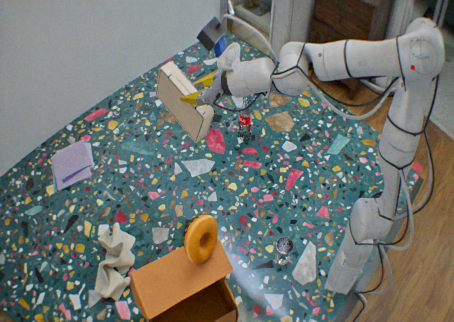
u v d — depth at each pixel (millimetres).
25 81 1191
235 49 849
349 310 1006
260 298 1032
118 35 1461
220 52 837
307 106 1572
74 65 1354
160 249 1122
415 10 4281
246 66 825
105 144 1397
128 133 1437
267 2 3622
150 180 1292
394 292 1809
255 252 1128
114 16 1392
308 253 1127
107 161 1341
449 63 3445
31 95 1245
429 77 565
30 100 1251
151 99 1572
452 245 1983
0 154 1229
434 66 543
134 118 1493
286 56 753
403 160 693
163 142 1410
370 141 1454
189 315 990
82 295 1002
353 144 1438
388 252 1973
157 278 778
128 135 1430
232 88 855
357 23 2426
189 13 1722
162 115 1507
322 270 1089
